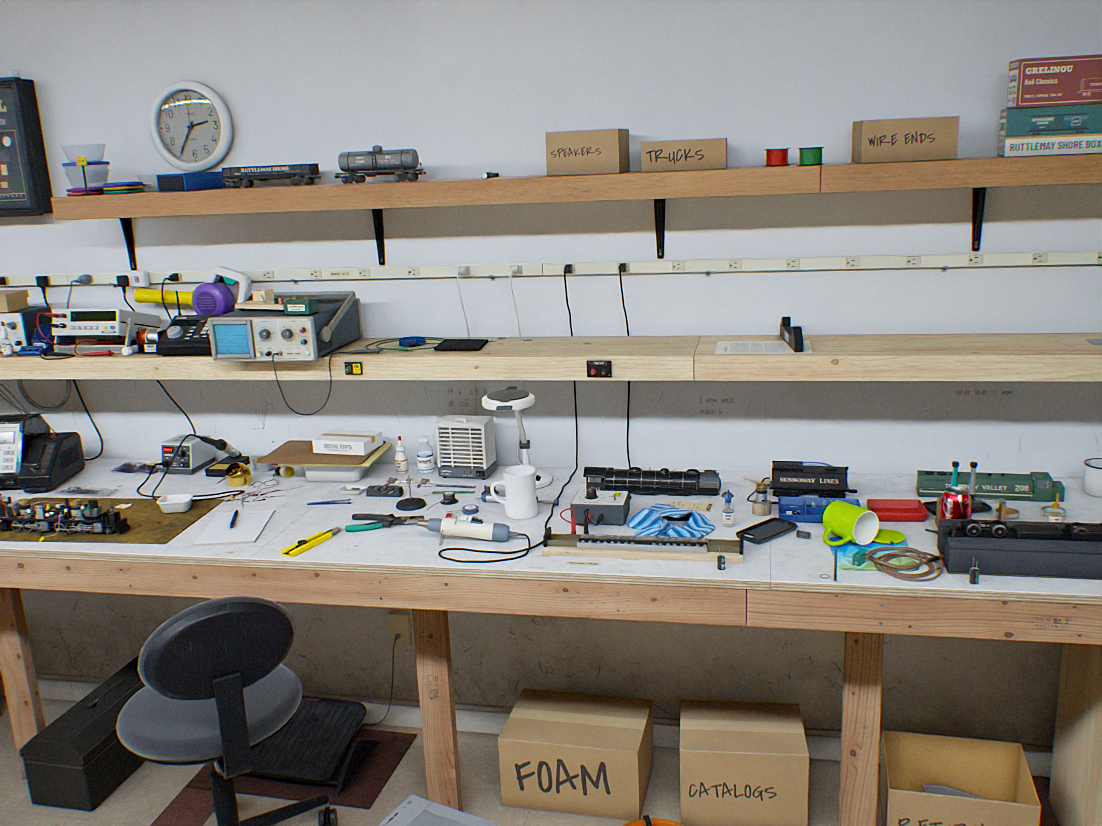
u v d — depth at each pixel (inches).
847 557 89.44
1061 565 83.15
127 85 117.74
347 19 110.53
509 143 110.38
